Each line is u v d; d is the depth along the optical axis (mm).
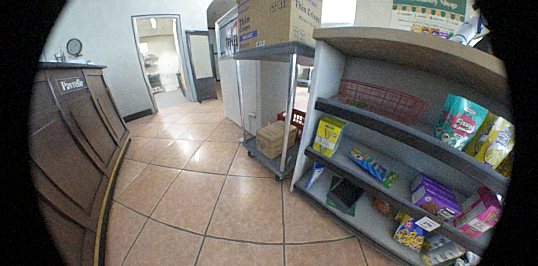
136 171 786
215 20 4039
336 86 550
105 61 1036
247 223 587
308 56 418
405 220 351
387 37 173
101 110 624
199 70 2201
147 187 682
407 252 281
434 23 711
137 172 779
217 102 2607
